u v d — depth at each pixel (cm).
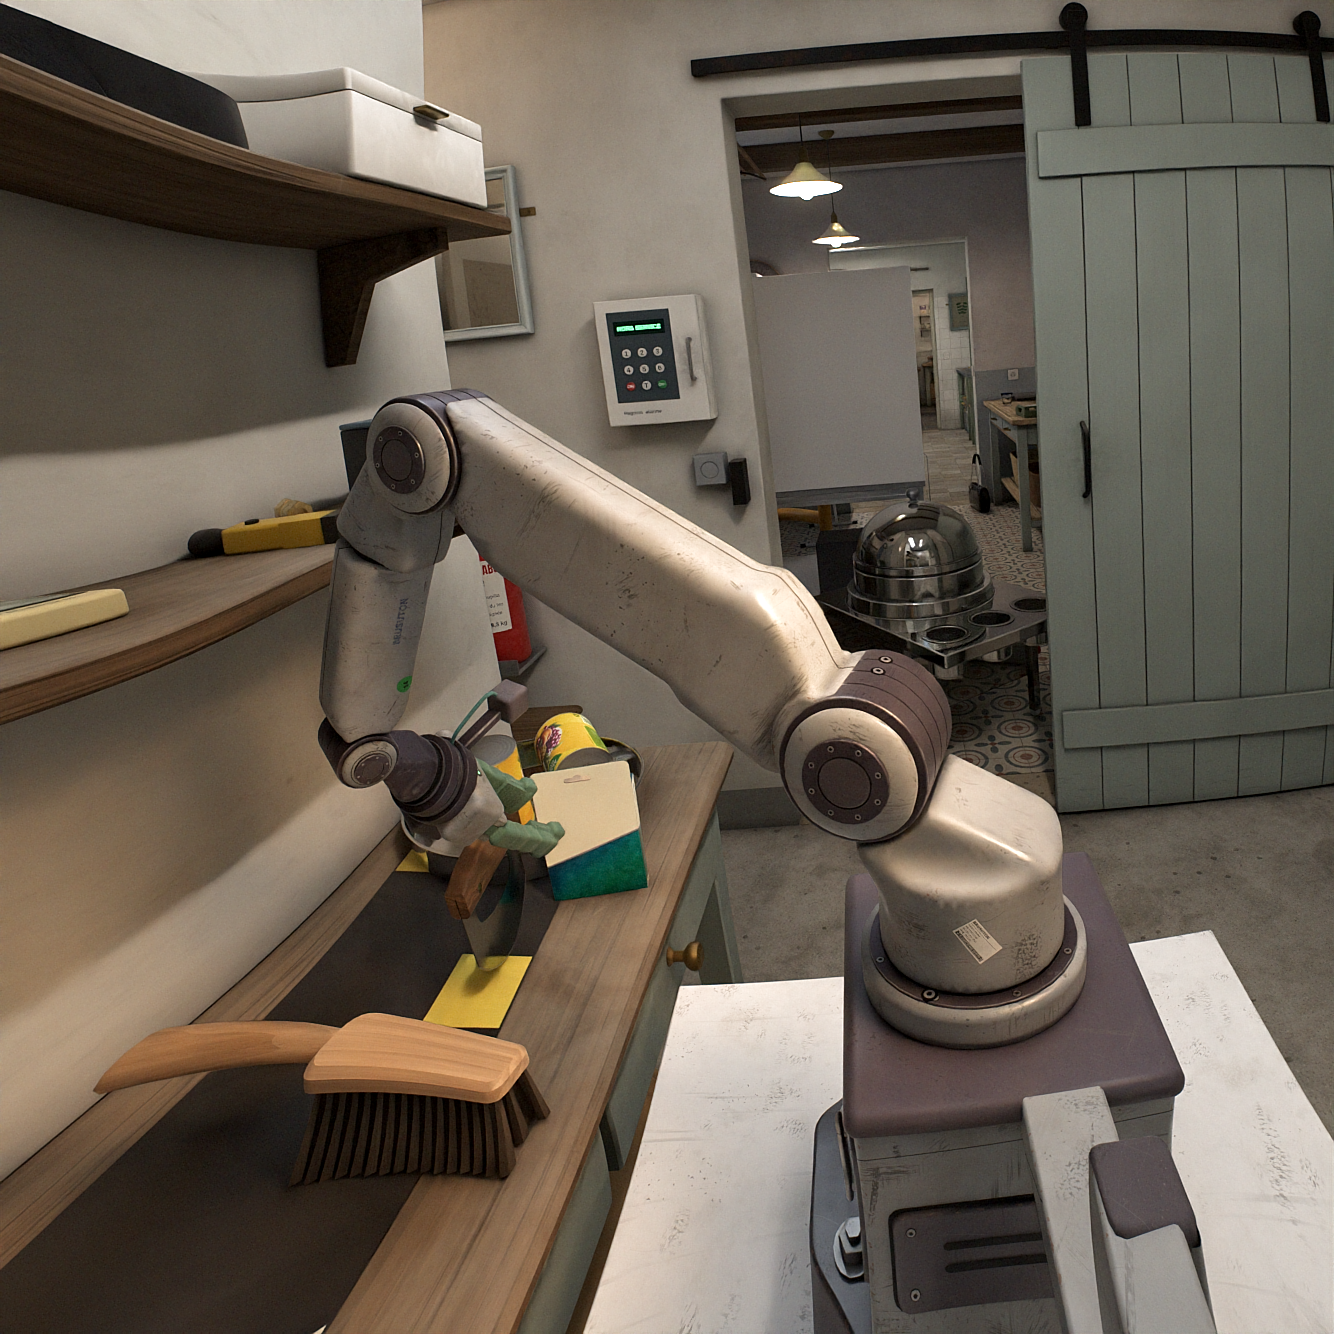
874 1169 35.8
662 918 78.2
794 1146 54.0
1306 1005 154.7
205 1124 59.2
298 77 64.2
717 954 111.5
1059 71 200.6
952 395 1206.4
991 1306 37.5
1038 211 206.9
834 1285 42.0
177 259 68.5
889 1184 36.1
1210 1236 46.8
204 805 67.3
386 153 71.2
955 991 39.6
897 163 613.1
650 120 207.9
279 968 70.4
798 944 194.3
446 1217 49.4
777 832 241.6
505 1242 47.6
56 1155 61.9
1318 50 197.8
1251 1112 53.0
